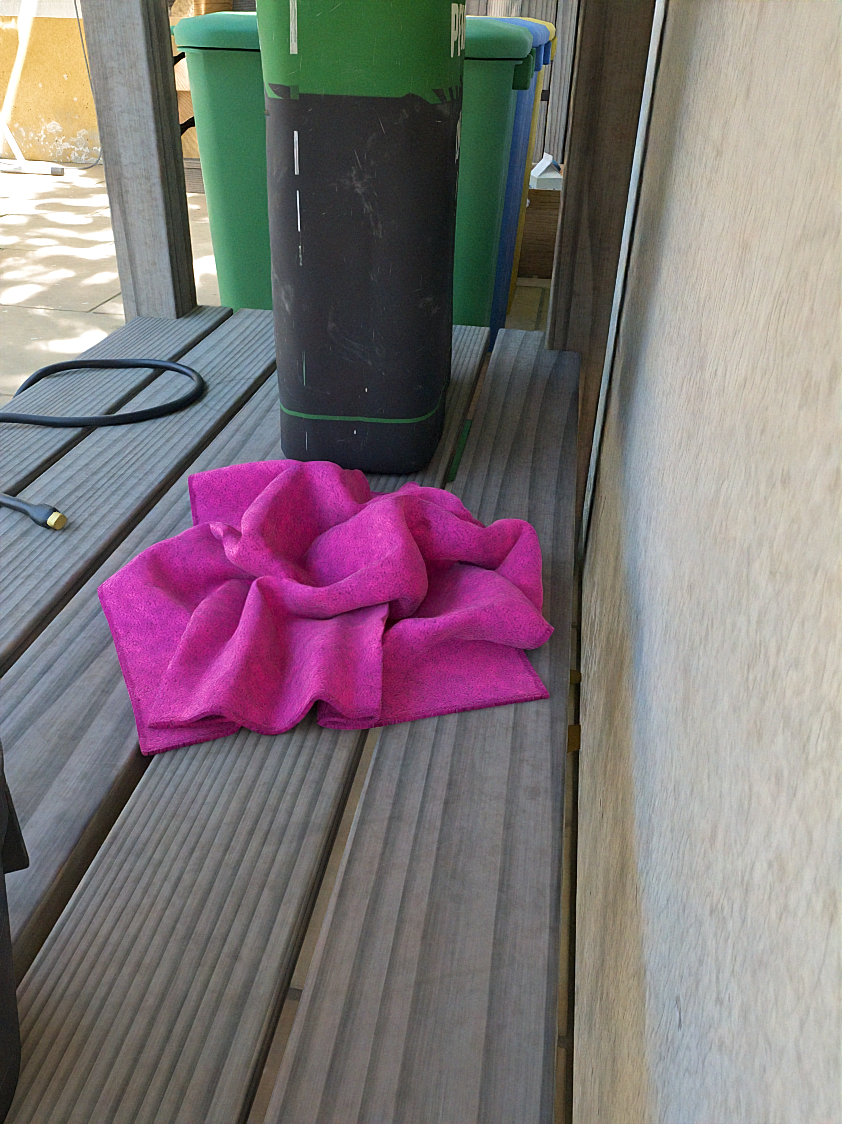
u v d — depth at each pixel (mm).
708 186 403
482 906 332
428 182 531
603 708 611
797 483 212
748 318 287
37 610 484
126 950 313
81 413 716
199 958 311
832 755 169
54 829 357
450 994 302
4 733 403
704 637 300
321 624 455
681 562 362
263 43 507
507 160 1156
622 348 805
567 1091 535
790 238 245
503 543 497
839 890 158
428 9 485
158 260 905
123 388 764
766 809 207
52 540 547
